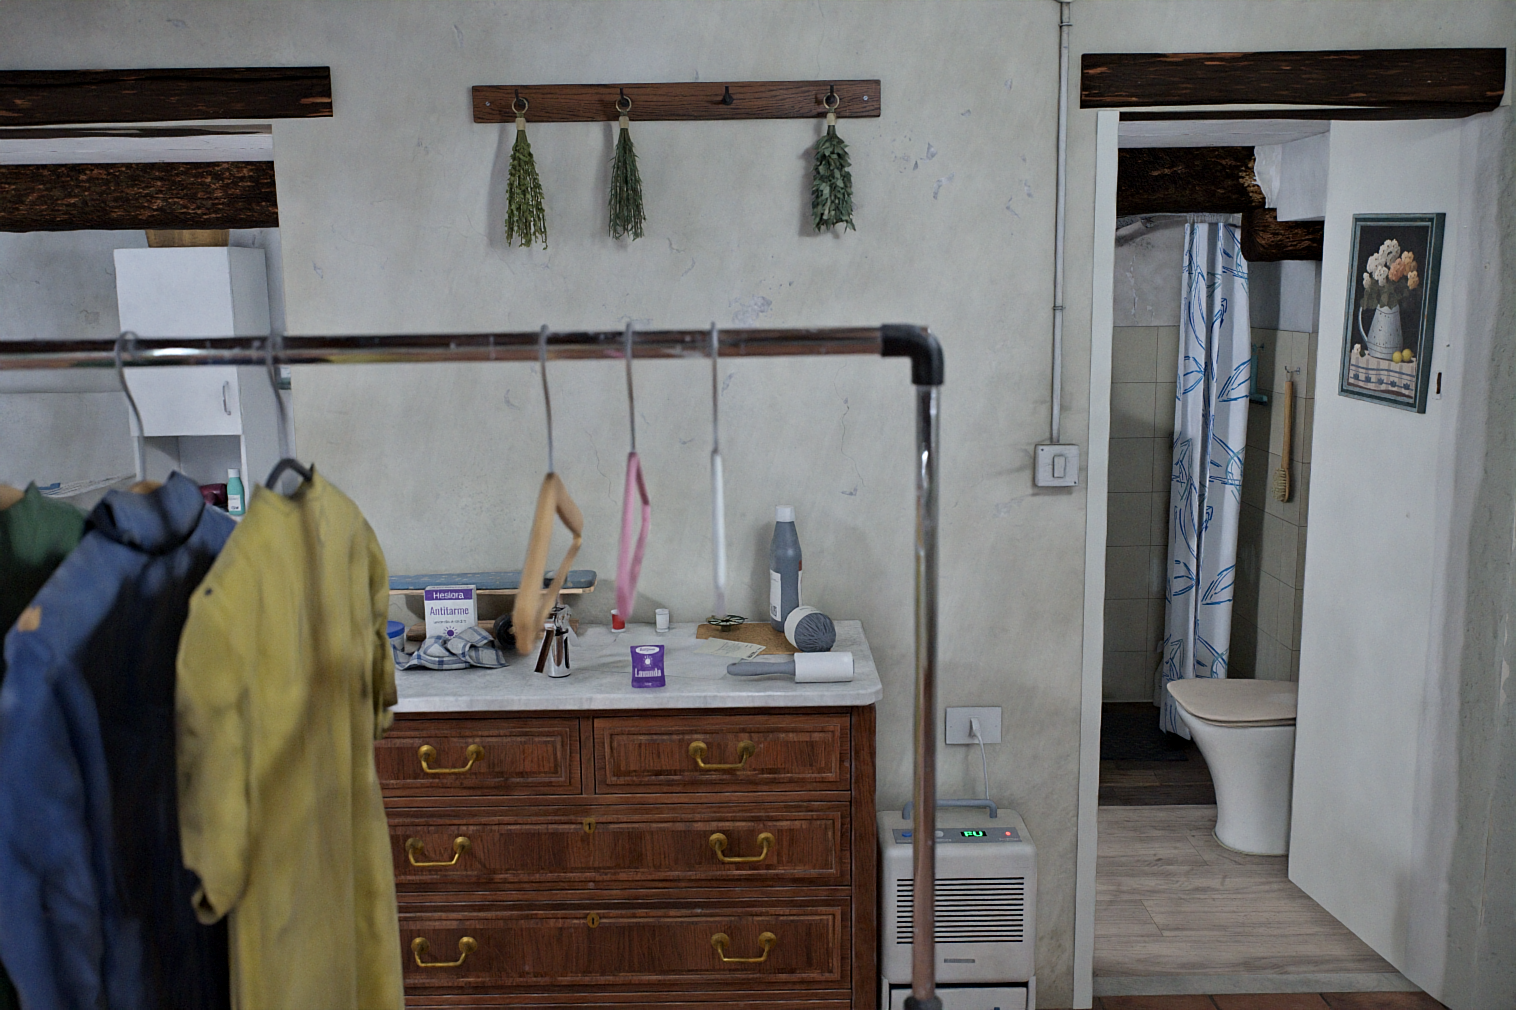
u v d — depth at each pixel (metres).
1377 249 3.077
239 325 4.528
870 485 2.780
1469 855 2.877
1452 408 2.852
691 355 1.115
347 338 1.102
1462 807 2.882
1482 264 2.747
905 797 2.896
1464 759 2.868
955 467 2.774
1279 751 3.650
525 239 2.638
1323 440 3.354
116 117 2.644
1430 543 2.946
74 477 4.912
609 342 1.107
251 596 0.990
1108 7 2.620
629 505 1.051
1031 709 2.861
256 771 1.024
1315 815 3.455
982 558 2.807
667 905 2.413
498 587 2.671
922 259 2.702
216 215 3.936
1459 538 2.849
